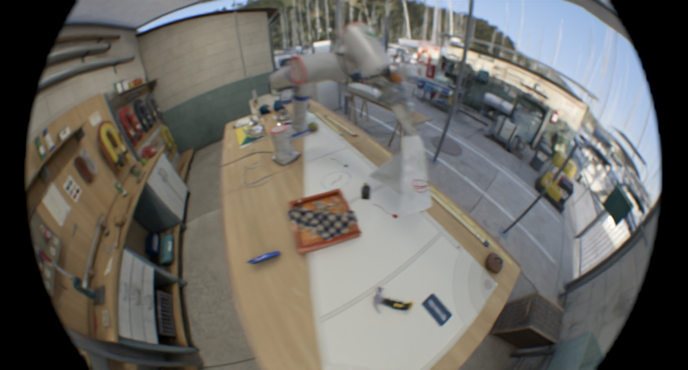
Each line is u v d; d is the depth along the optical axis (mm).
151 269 646
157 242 1094
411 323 422
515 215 1514
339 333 415
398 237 696
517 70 2670
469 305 424
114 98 615
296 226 703
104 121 515
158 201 1095
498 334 589
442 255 609
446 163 2337
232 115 2946
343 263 619
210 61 2048
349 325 437
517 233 1322
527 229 1321
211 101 2510
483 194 1836
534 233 1250
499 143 2925
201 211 1700
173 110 2081
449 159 2414
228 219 758
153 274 642
